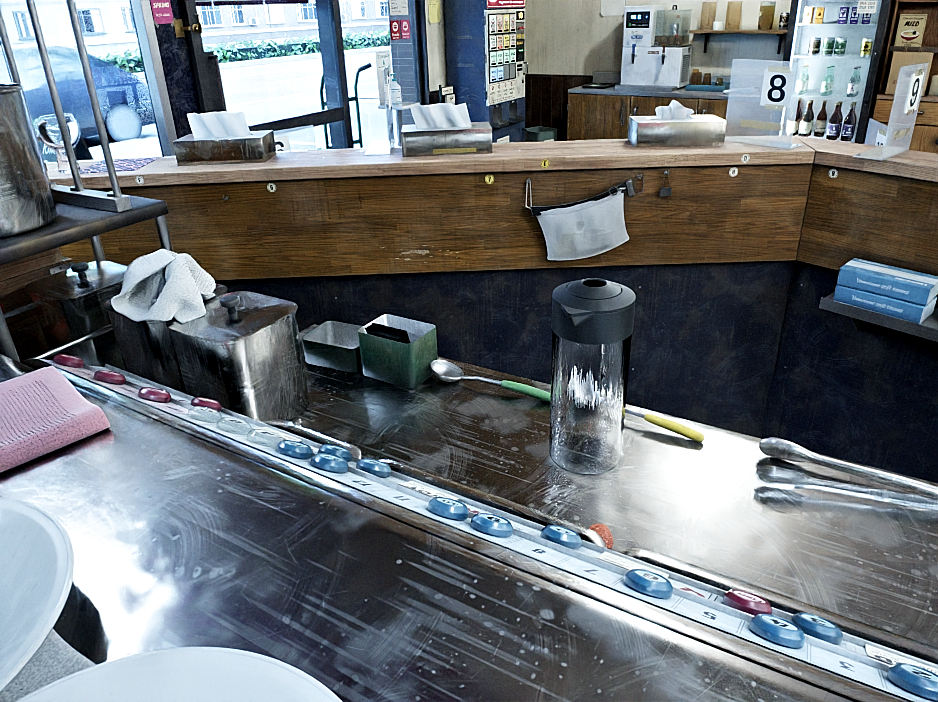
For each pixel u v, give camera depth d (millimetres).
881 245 1763
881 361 1888
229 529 572
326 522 577
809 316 2008
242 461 660
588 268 1985
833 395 2029
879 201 1732
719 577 598
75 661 450
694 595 525
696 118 1927
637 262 1948
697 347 2110
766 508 825
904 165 1650
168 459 666
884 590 701
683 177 1839
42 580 475
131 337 1018
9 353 945
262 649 461
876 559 741
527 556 541
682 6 5279
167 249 1136
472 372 1160
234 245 1899
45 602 450
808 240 1907
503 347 2096
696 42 5334
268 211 1858
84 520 586
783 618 540
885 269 1720
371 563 533
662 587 507
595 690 426
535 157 1799
